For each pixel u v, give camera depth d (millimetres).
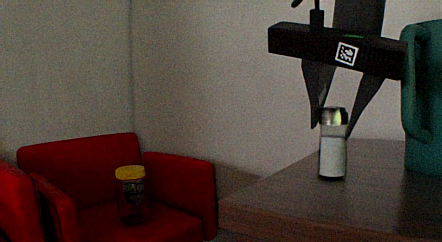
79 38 925
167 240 683
